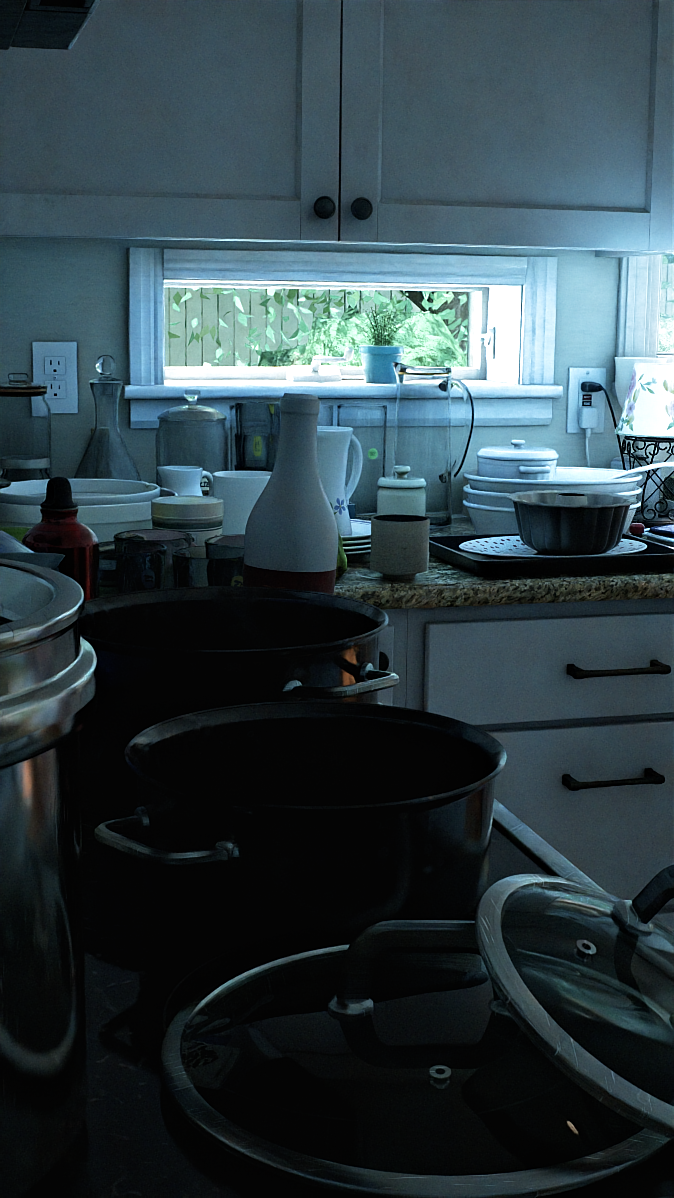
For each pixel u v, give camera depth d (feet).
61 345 8.214
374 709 3.255
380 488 8.058
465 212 7.585
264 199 7.319
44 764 1.838
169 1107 2.149
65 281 8.174
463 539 7.673
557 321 8.940
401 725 3.217
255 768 3.256
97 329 8.263
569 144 7.685
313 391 8.521
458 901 2.767
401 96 7.421
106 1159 2.012
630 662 7.139
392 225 7.501
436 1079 2.054
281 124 7.295
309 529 4.299
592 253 8.922
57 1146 1.934
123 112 7.095
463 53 7.462
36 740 1.766
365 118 7.373
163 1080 2.159
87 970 2.595
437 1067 2.069
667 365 8.344
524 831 3.289
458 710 6.954
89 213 7.116
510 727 7.110
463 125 7.526
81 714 1.872
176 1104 2.093
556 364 8.986
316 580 4.334
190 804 2.678
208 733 3.181
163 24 7.071
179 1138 2.067
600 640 7.078
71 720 1.840
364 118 7.372
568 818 7.199
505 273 8.760
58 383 8.240
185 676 3.340
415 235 7.540
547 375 8.925
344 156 7.379
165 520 5.817
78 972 1.995
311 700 3.417
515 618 6.992
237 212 7.294
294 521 4.292
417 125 7.466
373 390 8.609
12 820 1.782
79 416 8.320
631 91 7.720
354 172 7.406
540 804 7.148
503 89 7.546
